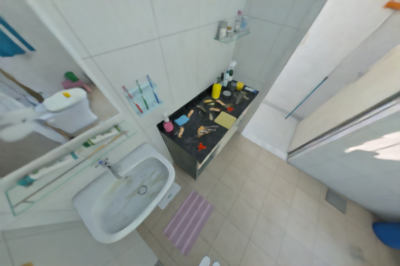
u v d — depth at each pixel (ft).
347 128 3.418
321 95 5.794
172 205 4.203
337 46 4.520
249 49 3.456
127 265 2.447
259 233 3.925
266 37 3.042
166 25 1.680
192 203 4.272
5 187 1.278
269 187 4.803
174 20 1.731
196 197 4.392
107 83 1.498
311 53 5.066
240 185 4.766
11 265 1.308
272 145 6.008
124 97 1.775
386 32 3.748
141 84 1.867
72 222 2.289
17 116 0.812
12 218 1.490
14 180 1.305
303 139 5.110
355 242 3.971
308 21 2.433
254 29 3.085
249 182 4.860
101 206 2.091
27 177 1.281
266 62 3.407
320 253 3.746
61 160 1.476
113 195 2.300
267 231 3.971
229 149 5.692
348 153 3.654
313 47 4.917
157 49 1.769
